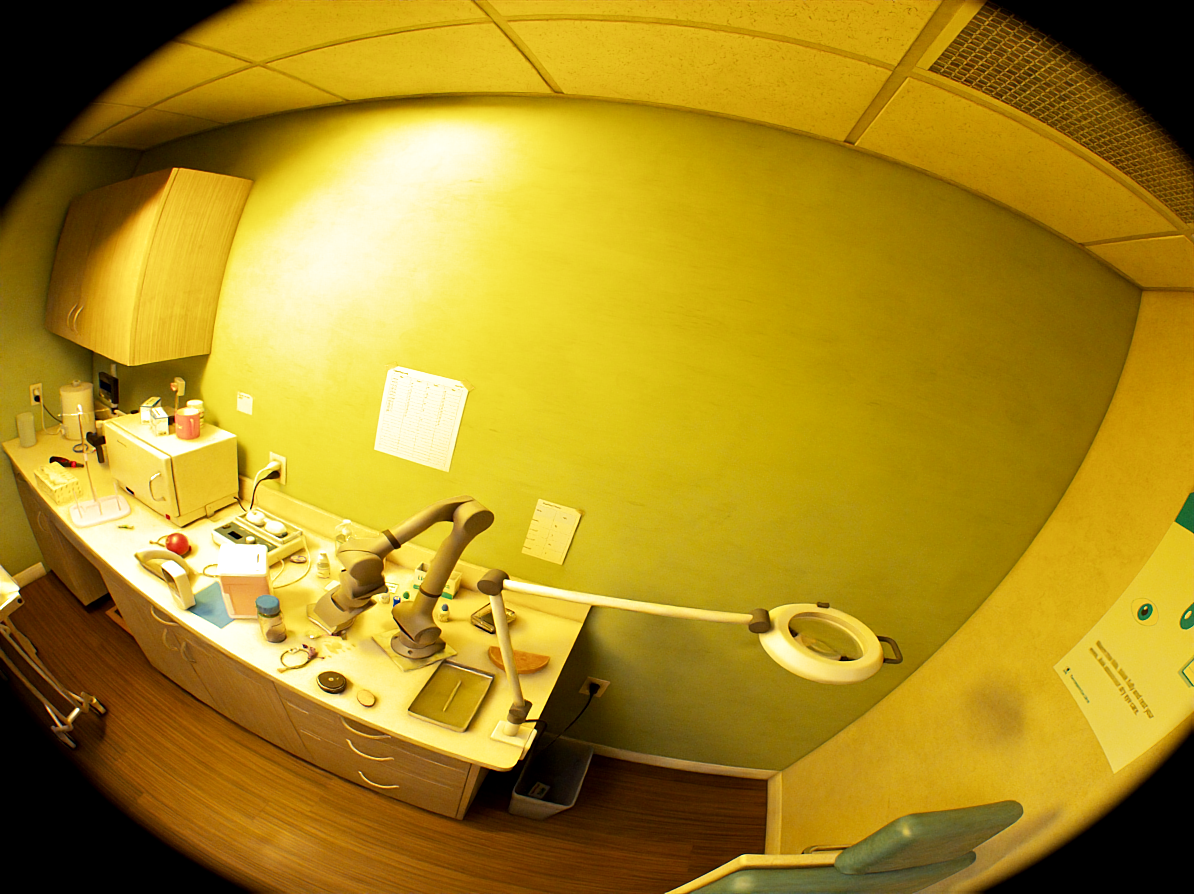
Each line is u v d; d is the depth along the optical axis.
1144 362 0.691
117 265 0.792
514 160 0.878
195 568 0.944
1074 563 0.780
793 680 1.234
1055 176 0.474
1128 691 0.410
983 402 0.891
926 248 0.805
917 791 0.749
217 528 1.066
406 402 1.118
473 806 1.117
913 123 0.540
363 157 0.913
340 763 0.943
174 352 1.038
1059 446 0.879
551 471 1.117
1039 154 0.434
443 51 0.563
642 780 1.404
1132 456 0.698
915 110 0.490
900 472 0.980
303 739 0.922
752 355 0.954
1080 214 0.552
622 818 1.184
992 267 0.784
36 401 1.059
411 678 0.877
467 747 0.727
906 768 0.868
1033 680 0.698
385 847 0.806
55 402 1.191
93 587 1.193
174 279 0.914
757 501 1.059
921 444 0.950
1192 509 0.469
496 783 1.258
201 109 0.688
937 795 0.674
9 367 0.858
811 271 0.873
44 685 0.634
